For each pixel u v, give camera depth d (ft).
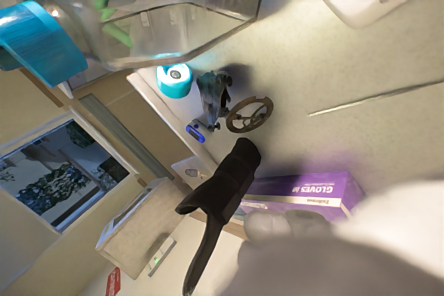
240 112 0.951
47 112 5.127
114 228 3.274
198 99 1.102
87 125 5.616
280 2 0.529
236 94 0.882
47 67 0.296
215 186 0.864
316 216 0.284
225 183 0.895
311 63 0.588
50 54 0.292
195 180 3.006
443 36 0.393
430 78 0.447
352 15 0.357
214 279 1.919
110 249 3.076
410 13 0.400
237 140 1.111
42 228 4.676
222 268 1.963
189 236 3.041
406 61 0.453
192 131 1.221
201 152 1.493
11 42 0.258
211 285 1.883
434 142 0.529
